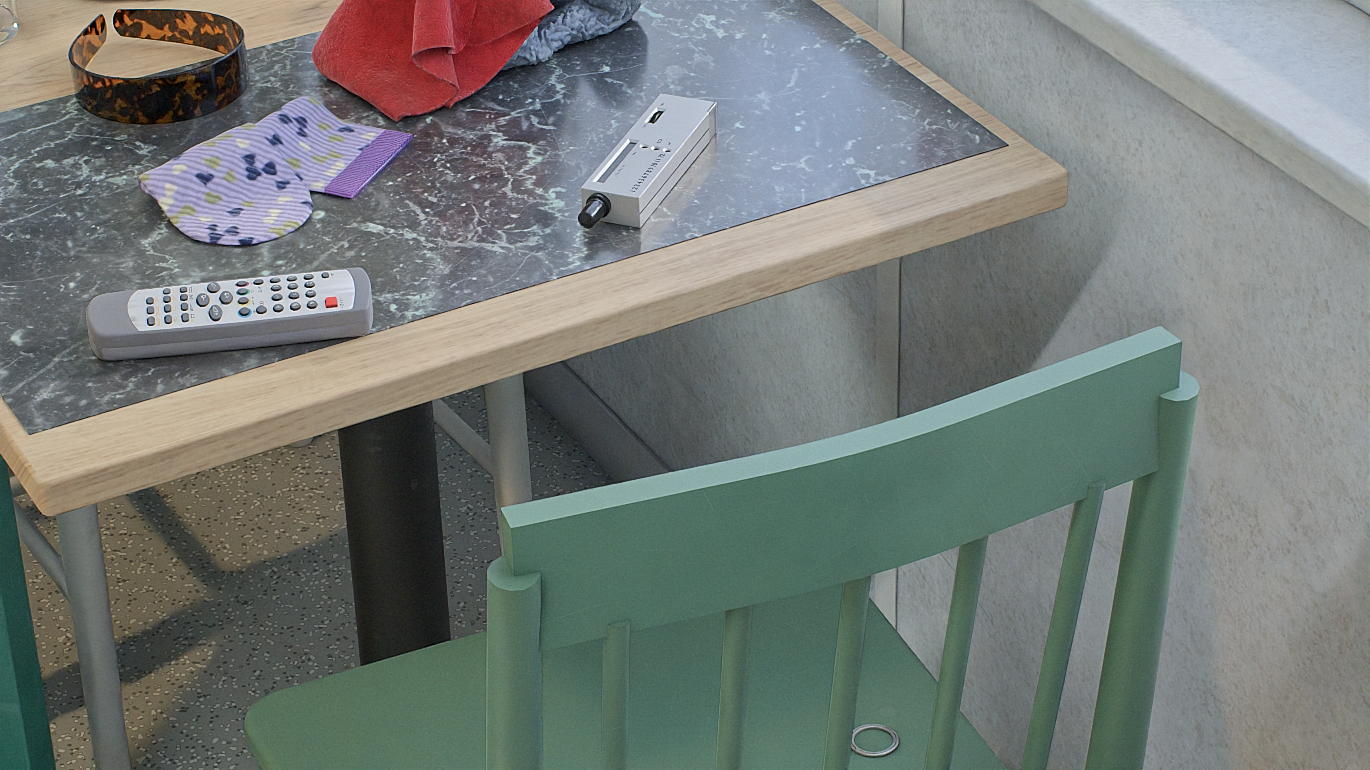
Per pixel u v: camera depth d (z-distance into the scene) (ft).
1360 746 7.100
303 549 10.165
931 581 8.696
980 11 7.655
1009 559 8.277
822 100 7.339
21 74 7.553
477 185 7.052
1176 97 6.853
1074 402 5.532
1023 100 7.595
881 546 5.461
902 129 7.215
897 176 7.038
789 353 9.076
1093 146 7.382
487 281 6.712
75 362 6.490
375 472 7.863
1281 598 7.214
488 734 5.442
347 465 7.904
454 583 9.995
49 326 6.608
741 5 7.751
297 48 7.622
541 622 5.300
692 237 6.841
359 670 7.178
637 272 6.734
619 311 6.617
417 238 6.867
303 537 10.220
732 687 5.569
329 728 7.011
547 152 7.168
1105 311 7.534
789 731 6.962
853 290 8.626
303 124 7.212
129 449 6.230
